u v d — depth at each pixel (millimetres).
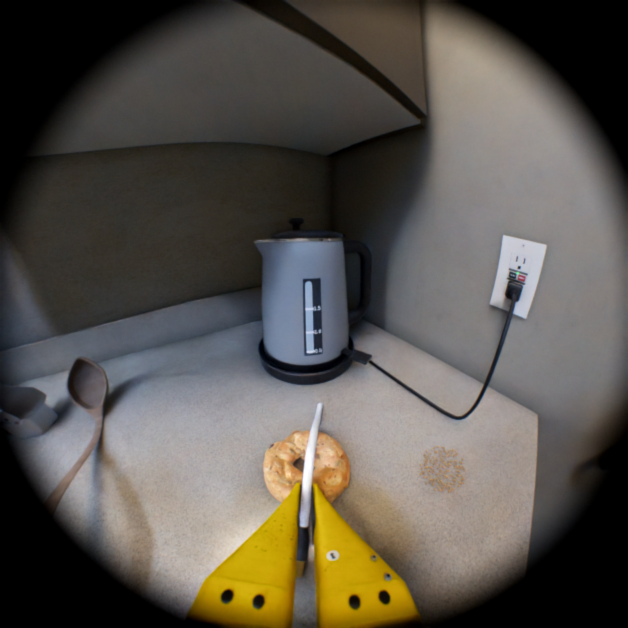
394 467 151
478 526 68
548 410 139
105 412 153
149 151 199
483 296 239
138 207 236
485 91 108
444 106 166
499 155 142
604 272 76
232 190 346
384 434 196
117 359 270
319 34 69
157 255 299
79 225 165
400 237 358
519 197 144
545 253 135
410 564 58
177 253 327
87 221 174
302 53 90
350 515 106
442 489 112
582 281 99
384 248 401
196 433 178
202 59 76
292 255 236
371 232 419
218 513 96
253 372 306
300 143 343
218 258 388
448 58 113
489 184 174
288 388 277
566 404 116
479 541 58
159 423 174
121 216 219
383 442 185
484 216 202
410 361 332
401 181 309
